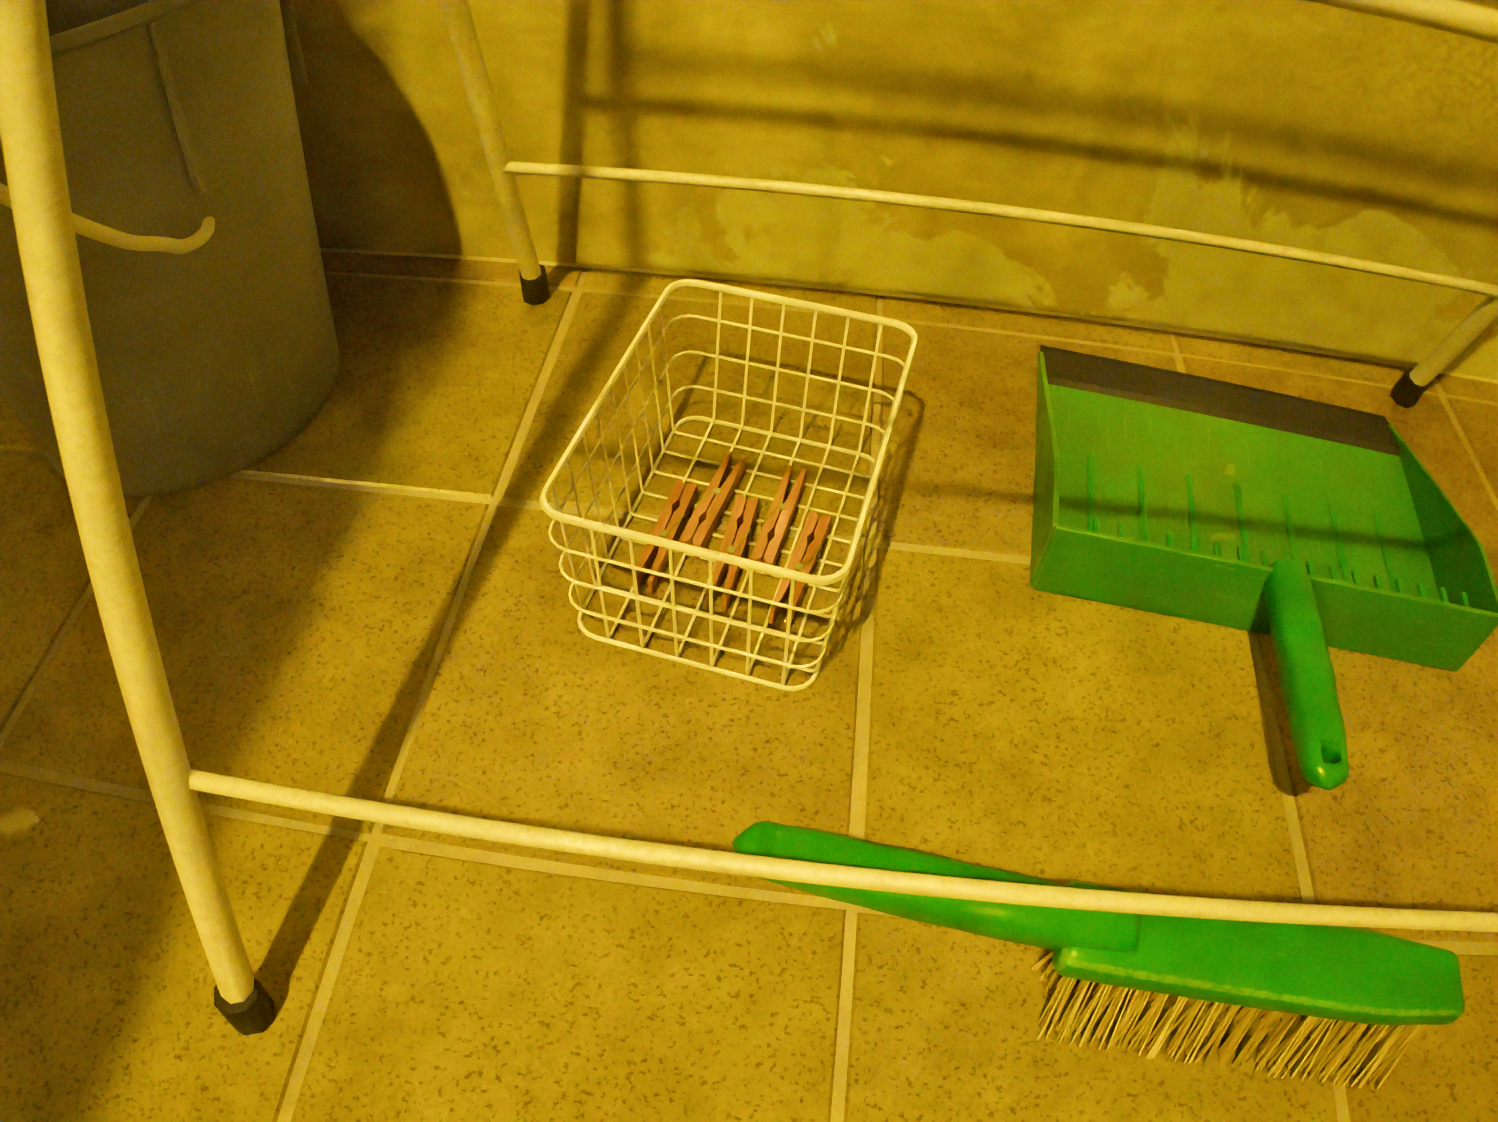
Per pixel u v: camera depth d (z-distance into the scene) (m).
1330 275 0.639
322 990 0.391
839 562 0.546
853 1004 0.395
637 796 0.453
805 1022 0.389
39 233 0.223
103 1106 0.351
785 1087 0.372
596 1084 0.371
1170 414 0.629
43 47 0.207
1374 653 0.511
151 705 0.293
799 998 0.395
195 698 0.477
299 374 0.580
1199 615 0.522
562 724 0.476
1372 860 0.435
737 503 0.555
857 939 0.413
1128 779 0.463
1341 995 0.336
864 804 0.455
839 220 0.666
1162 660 0.509
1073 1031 0.387
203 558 0.535
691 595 0.529
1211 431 0.620
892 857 0.359
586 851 0.306
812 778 0.461
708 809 0.450
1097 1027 0.388
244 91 0.453
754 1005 0.393
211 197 0.463
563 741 0.470
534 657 0.501
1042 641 0.515
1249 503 0.580
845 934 0.415
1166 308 0.680
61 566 0.528
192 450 0.549
